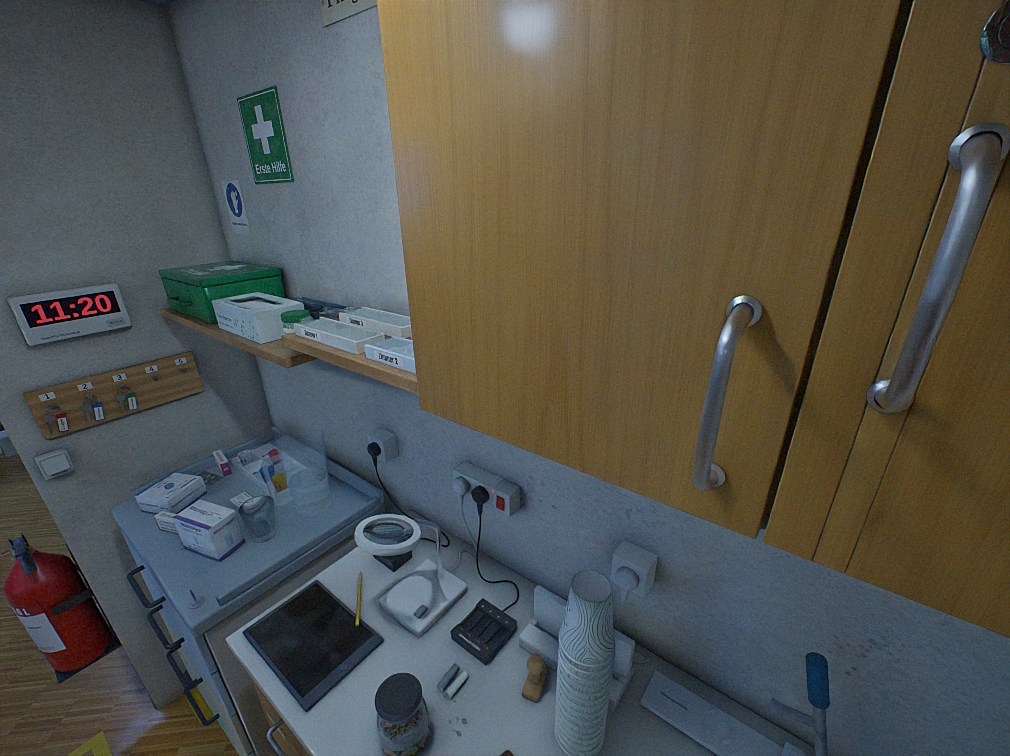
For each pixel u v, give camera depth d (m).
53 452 1.214
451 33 0.356
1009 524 0.242
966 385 0.234
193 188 1.335
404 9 0.376
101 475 1.324
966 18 0.195
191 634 0.950
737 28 0.245
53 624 1.353
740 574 0.683
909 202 0.225
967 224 0.187
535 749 0.708
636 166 0.302
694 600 0.753
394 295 0.986
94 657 1.460
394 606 0.935
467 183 0.395
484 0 0.330
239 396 1.587
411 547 0.806
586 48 0.297
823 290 0.260
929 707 0.575
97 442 1.298
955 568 0.264
